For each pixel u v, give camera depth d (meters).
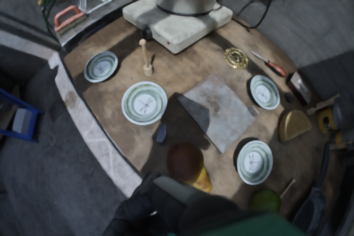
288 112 0.291
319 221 0.182
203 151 0.278
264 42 0.393
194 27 0.303
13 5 0.421
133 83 0.317
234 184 0.258
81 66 0.330
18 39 0.774
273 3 0.285
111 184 1.014
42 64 1.346
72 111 1.186
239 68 0.342
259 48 0.379
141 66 0.333
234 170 0.267
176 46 0.300
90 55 0.342
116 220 0.068
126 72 0.326
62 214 0.858
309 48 0.288
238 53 0.360
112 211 0.939
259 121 0.302
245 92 0.324
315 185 0.226
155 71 0.329
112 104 0.300
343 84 0.226
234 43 0.375
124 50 0.348
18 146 1.003
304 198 0.238
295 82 0.318
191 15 0.312
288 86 0.337
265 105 0.303
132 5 0.332
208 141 0.284
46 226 0.760
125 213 0.070
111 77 0.321
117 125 0.286
